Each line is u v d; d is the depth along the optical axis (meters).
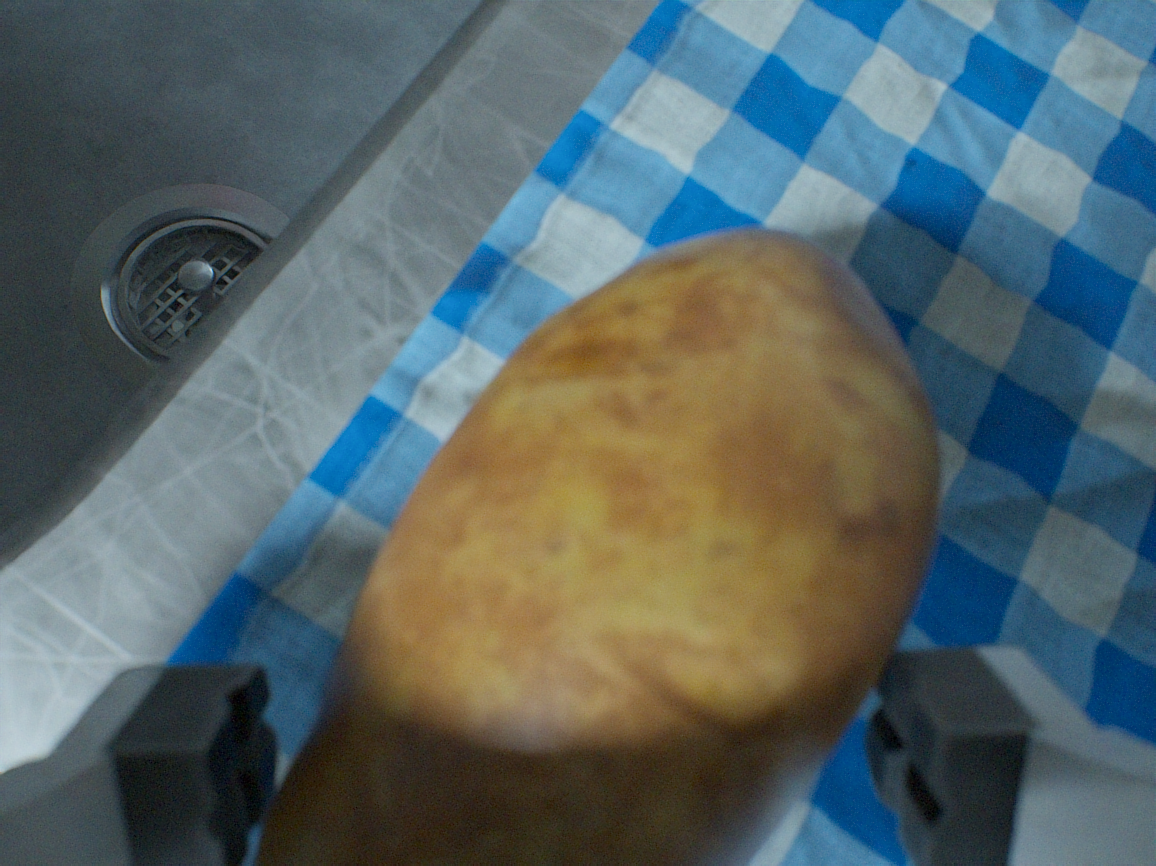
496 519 0.081
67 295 0.436
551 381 0.092
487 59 0.156
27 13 0.478
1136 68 0.178
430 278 0.142
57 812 0.076
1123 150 0.171
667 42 0.162
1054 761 0.079
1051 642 0.139
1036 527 0.144
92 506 0.124
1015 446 0.148
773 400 0.082
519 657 0.074
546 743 0.071
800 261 0.097
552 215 0.148
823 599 0.076
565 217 0.148
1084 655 0.139
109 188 0.456
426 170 0.147
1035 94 0.172
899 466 0.084
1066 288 0.159
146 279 0.467
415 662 0.079
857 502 0.080
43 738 0.114
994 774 0.083
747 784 0.074
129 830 0.083
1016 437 0.149
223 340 0.133
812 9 0.169
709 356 0.086
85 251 0.444
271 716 0.118
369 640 0.087
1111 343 0.157
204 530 0.125
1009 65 0.173
